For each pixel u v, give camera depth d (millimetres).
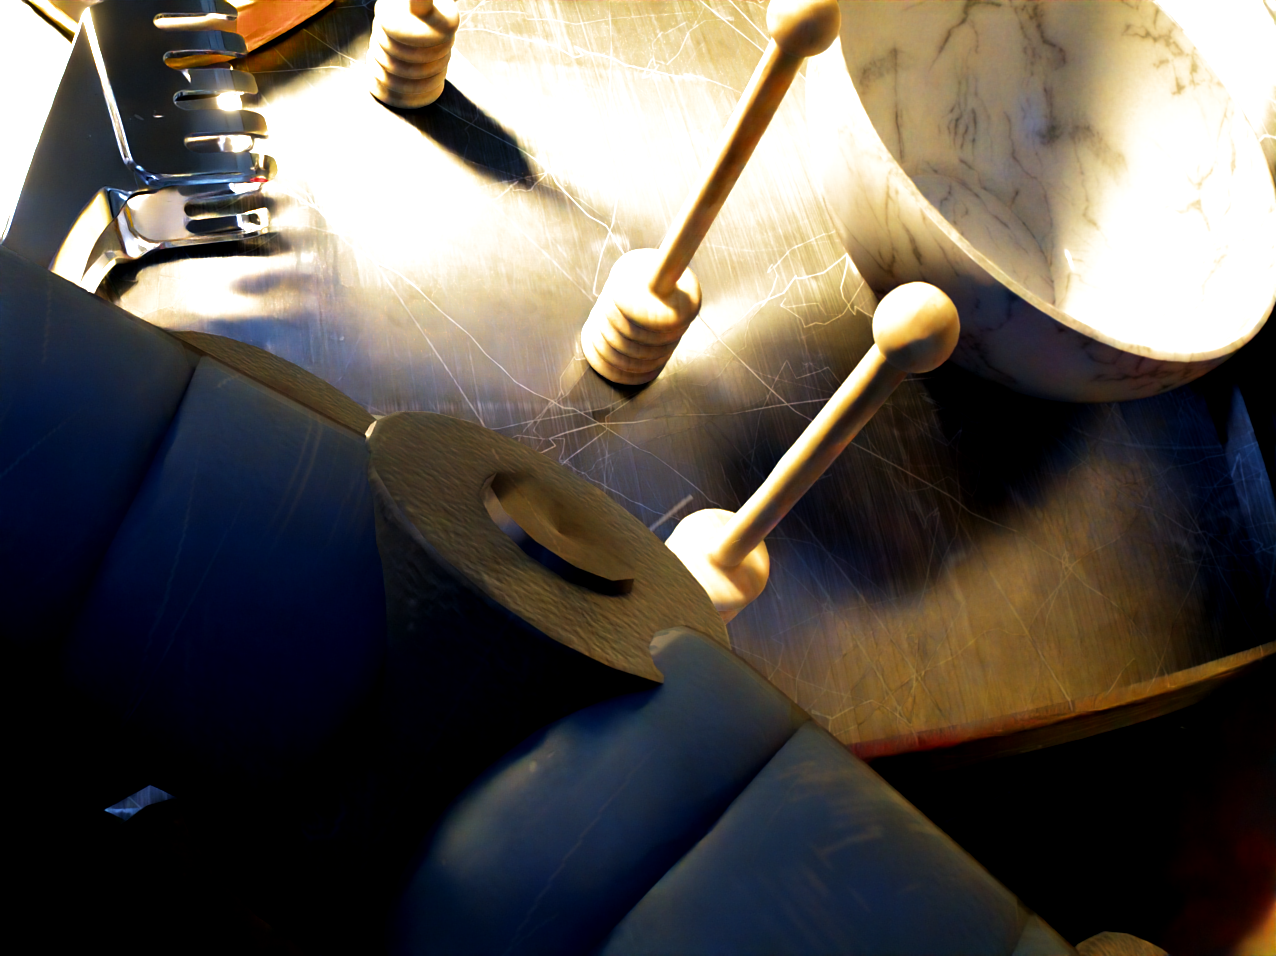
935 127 305
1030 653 243
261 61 324
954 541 258
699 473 266
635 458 267
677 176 309
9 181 301
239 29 319
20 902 51
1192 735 308
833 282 294
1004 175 303
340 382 275
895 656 244
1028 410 276
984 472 267
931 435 272
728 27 339
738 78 328
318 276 289
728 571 226
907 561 255
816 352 283
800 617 248
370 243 295
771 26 193
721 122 320
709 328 286
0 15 330
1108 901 336
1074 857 362
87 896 52
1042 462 269
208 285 287
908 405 276
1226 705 276
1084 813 361
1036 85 297
